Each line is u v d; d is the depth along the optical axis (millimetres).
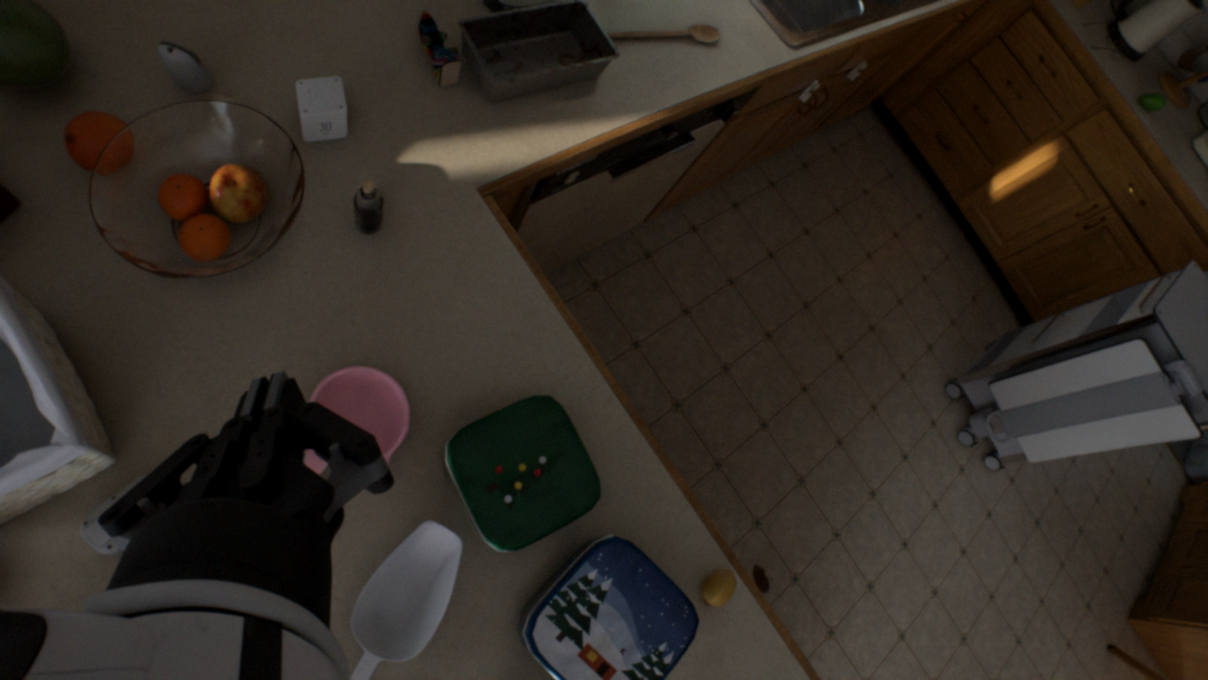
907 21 1506
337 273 803
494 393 829
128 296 699
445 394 806
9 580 577
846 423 2161
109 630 136
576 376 877
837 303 2317
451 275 858
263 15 877
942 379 2406
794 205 2395
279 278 774
